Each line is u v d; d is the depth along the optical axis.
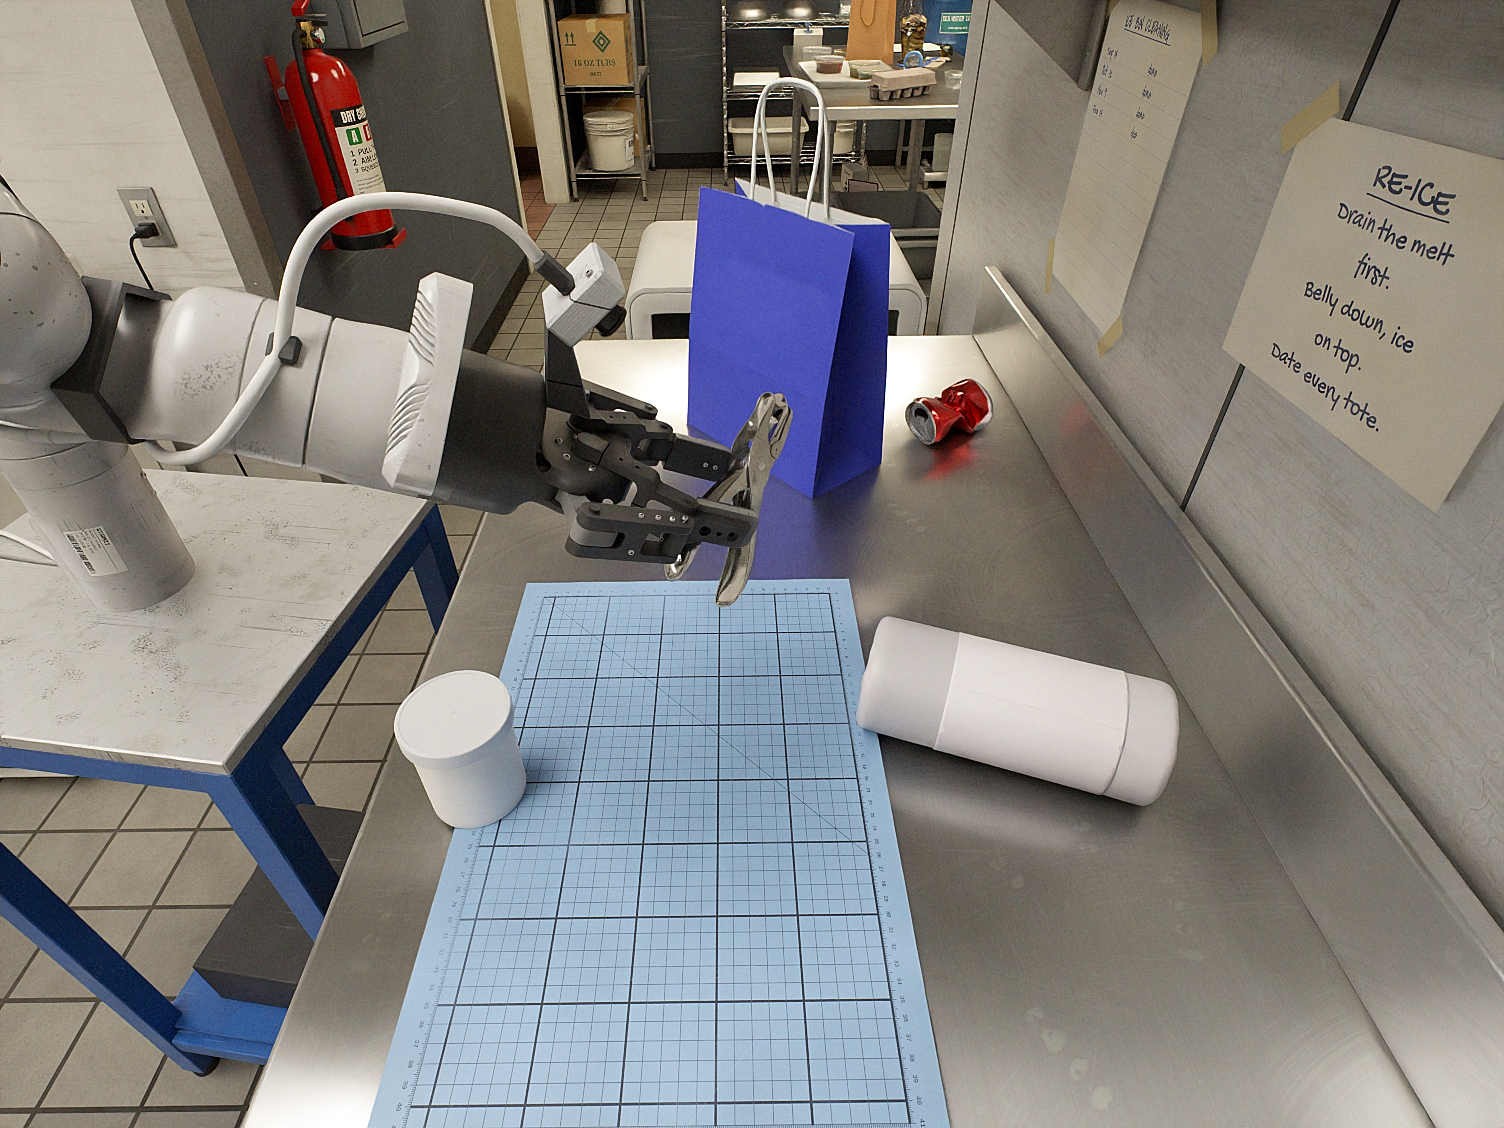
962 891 0.512
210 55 1.517
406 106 2.439
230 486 0.936
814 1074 0.429
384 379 0.342
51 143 1.537
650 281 1.370
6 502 1.420
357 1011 0.461
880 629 0.583
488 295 3.241
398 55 2.385
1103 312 0.807
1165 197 0.698
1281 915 0.498
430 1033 0.447
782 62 5.083
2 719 0.667
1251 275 0.577
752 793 0.566
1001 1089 0.426
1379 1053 0.438
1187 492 0.669
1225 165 0.613
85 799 1.601
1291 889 0.511
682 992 0.462
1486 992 0.380
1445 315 0.421
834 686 0.643
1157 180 0.702
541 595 0.732
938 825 0.550
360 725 1.740
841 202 3.341
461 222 2.926
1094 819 0.552
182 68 1.459
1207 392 0.640
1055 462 0.879
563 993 0.463
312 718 1.757
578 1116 0.415
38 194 1.594
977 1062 0.437
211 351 0.316
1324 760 0.483
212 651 0.726
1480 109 0.405
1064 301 0.912
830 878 0.515
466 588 0.748
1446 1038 0.402
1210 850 0.533
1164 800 0.563
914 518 0.826
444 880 0.517
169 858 1.499
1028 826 0.548
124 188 1.584
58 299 0.292
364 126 1.782
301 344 0.331
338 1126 0.417
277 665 0.711
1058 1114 0.417
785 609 0.714
